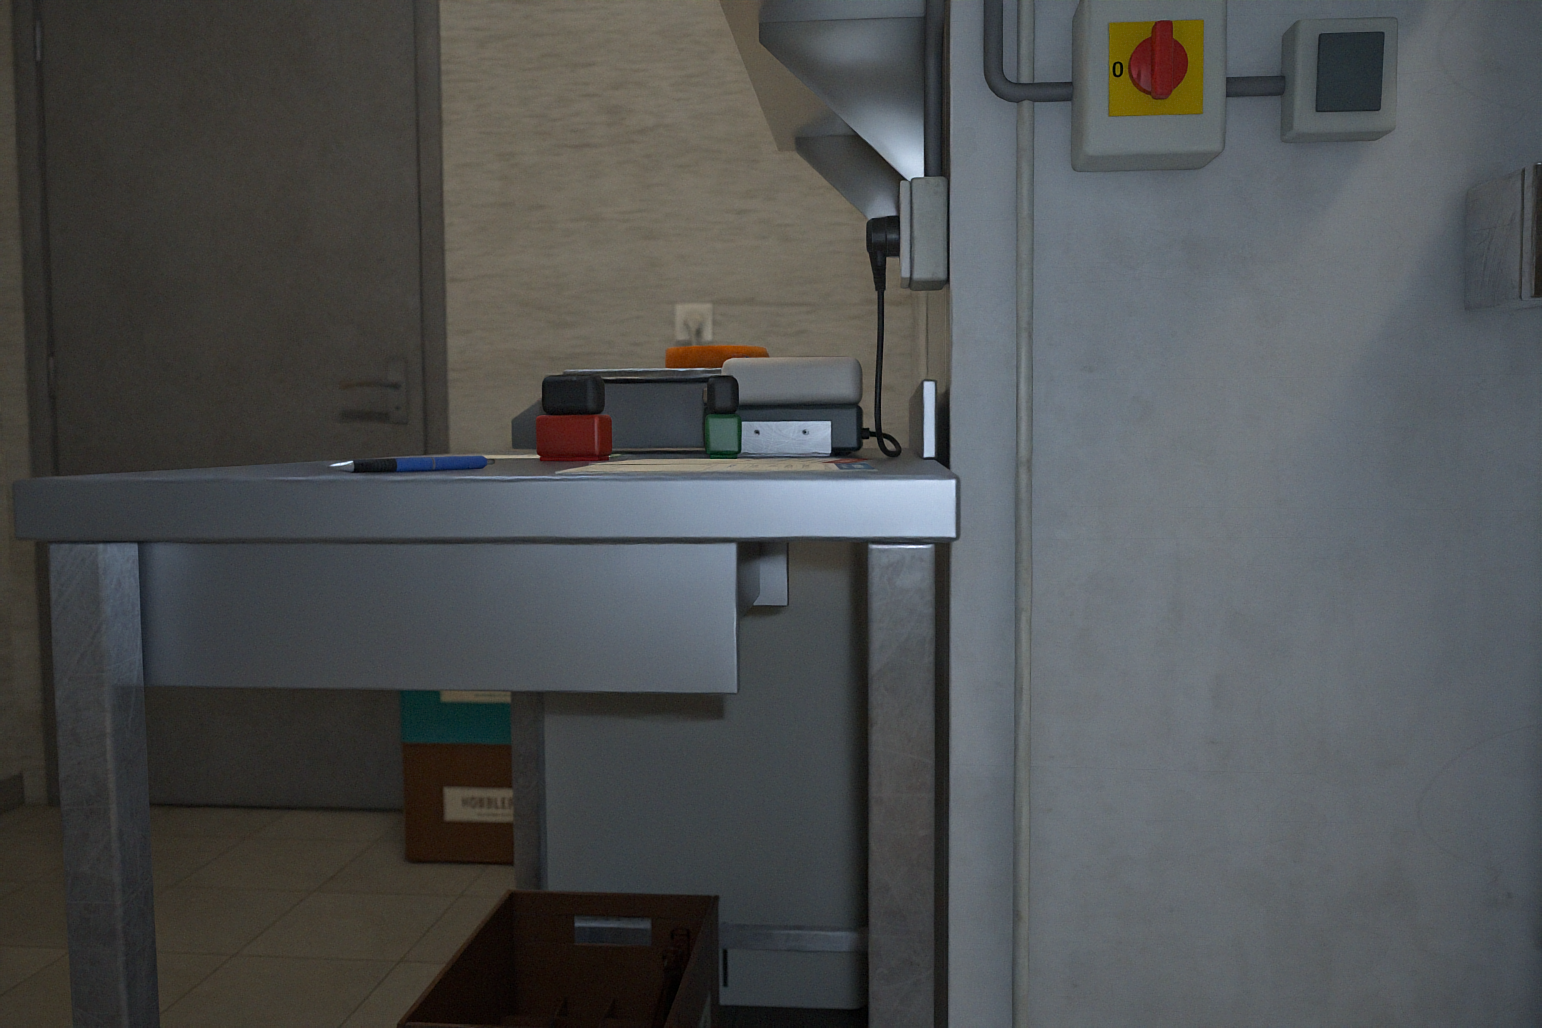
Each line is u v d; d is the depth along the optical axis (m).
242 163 2.857
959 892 1.083
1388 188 1.011
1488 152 1.002
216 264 2.879
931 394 1.066
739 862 1.830
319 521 0.759
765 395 1.240
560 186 2.791
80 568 0.787
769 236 2.756
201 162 2.866
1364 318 1.019
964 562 1.063
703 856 1.835
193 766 2.970
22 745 3.005
